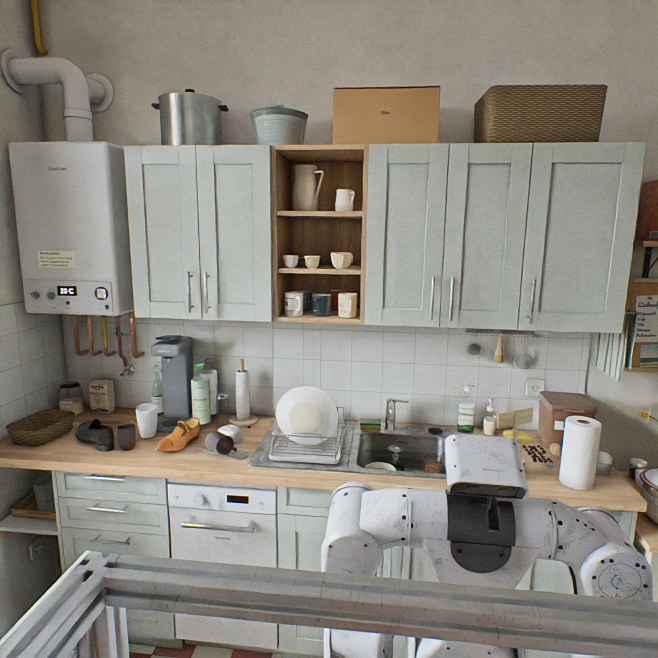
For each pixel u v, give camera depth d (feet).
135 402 8.277
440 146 5.959
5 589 7.142
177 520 6.458
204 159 6.312
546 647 1.641
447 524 2.743
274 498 6.220
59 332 8.097
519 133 5.898
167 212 6.523
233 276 6.583
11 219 7.018
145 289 6.732
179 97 6.331
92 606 1.752
